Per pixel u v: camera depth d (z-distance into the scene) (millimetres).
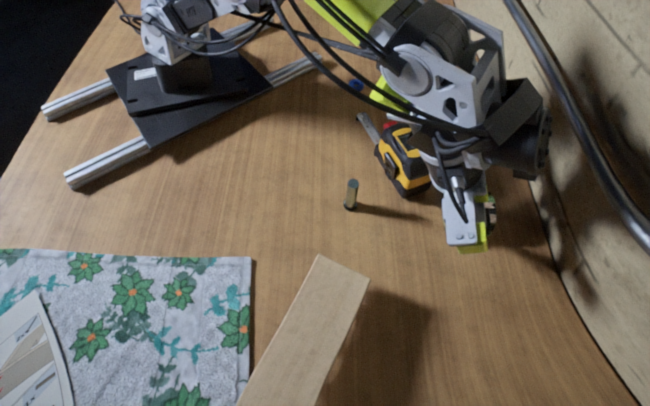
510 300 422
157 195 532
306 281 404
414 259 467
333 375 372
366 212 515
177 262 460
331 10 324
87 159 574
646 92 337
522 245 473
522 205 516
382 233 493
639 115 343
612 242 370
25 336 391
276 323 414
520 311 412
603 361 389
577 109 416
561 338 395
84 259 455
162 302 423
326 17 358
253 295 437
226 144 596
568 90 439
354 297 392
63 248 467
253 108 651
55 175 550
